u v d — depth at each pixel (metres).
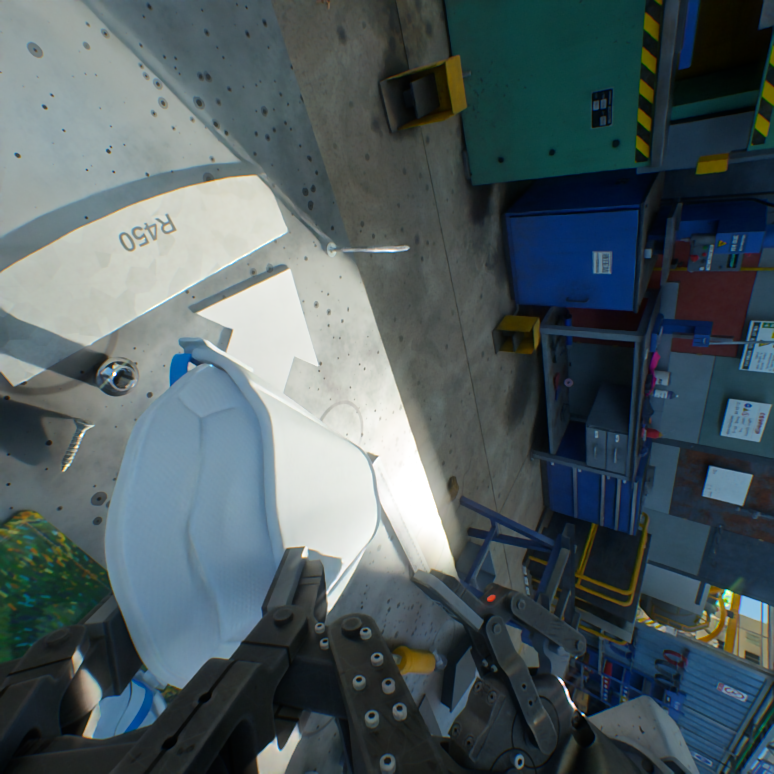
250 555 0.155
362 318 0.469
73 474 0.267
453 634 0.821
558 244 2.611
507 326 2.885
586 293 2.706
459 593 0.227
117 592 0.124
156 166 0.279
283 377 0.391
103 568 0.288
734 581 4.664
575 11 1.688
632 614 4.114
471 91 2.053
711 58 2.254
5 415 0.236
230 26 0.305
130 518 0.130
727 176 2.642
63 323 0.250
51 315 0.244
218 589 0.144
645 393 3.235
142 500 0.133
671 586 6.971
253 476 0.165
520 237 2.712
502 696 0.224
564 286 2.756
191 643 0.138
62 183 0.241
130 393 0.287
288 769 0.480
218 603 0.145
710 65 2.271
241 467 0.161
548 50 1.805
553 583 2.335
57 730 0.096
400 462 0.575
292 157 0.364
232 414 0.172
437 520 0.690
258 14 0.320
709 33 2.206
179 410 0.160
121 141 0.261
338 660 0.096
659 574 6.935
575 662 8.044
